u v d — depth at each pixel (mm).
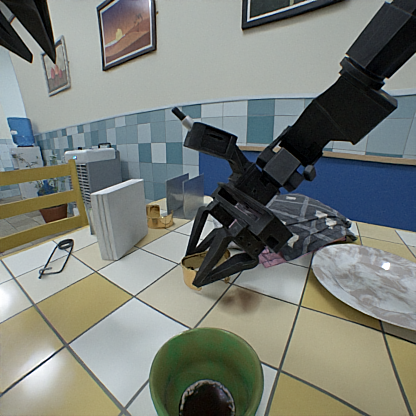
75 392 127
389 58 144
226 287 249
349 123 184
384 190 816
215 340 127
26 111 2705
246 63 993
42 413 117
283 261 296
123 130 1620
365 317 191
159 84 1312
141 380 137
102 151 1407
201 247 286
